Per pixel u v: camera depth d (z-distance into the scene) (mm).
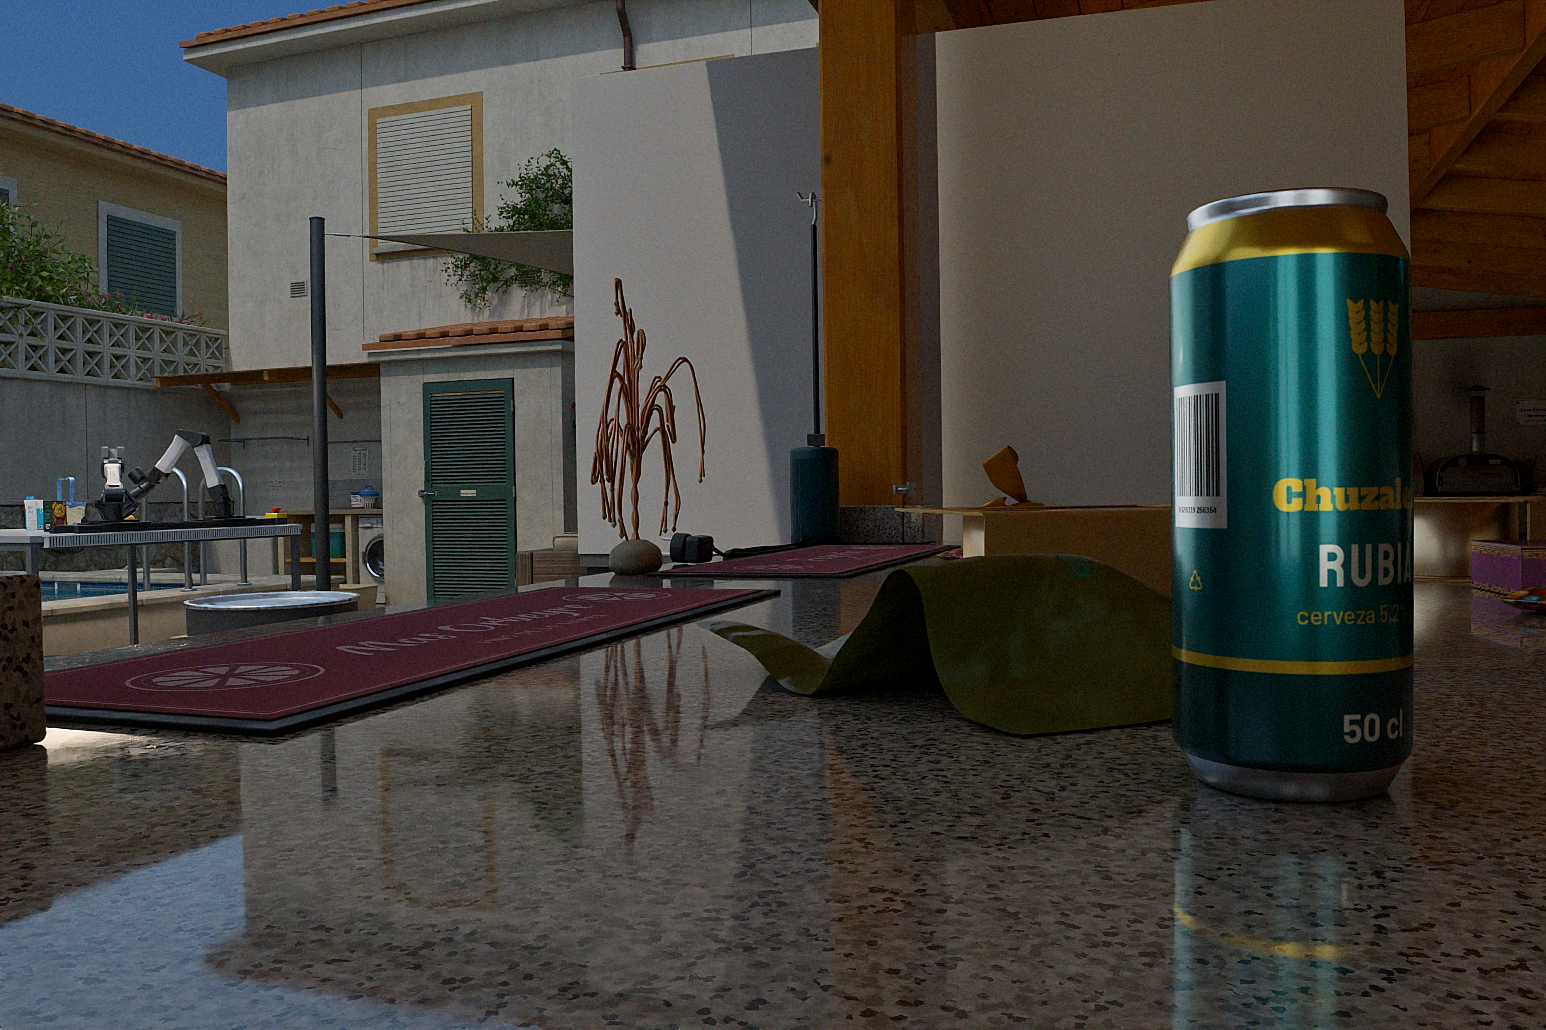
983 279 2130
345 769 381
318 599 3488
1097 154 2066
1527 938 221
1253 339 318
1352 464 312
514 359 9938
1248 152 1993
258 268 12272
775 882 266
